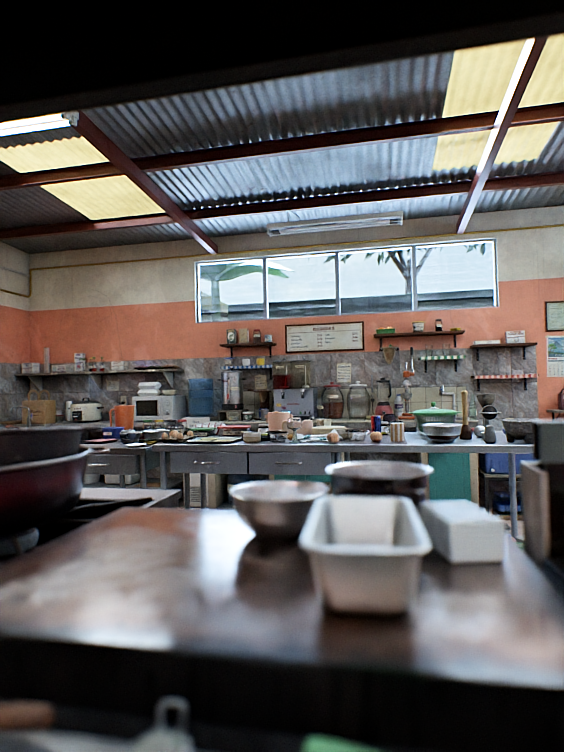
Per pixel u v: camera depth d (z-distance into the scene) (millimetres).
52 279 5945
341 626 642
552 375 4761
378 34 1017
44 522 1292
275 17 1114
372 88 3036
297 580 800
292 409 4878
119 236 5484
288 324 5322
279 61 1062
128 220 4949
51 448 1305
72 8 1225
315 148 3503
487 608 684
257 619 667
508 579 784
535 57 2488
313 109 3234
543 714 510
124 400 5656
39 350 5958
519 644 588
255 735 564
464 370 4933
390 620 656
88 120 3109
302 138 3550
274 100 3135
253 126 3434
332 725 554
